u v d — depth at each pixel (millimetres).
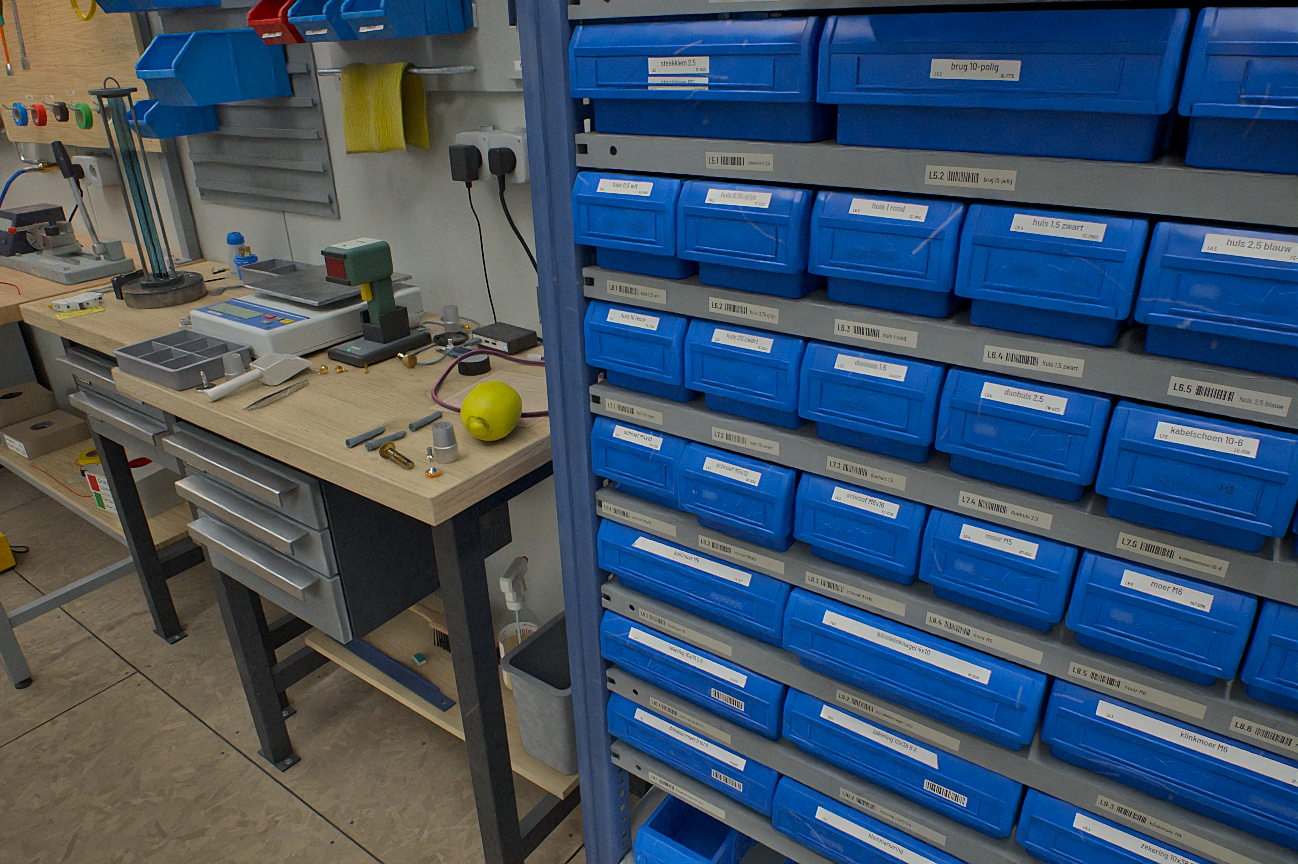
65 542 2623
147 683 2023
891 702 794
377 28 1255
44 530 2692
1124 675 648
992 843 791
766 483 767
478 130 1441
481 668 1165
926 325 641
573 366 870
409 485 1000
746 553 829
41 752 1822
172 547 2250
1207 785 632
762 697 874
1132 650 647
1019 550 657
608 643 989
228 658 2104
